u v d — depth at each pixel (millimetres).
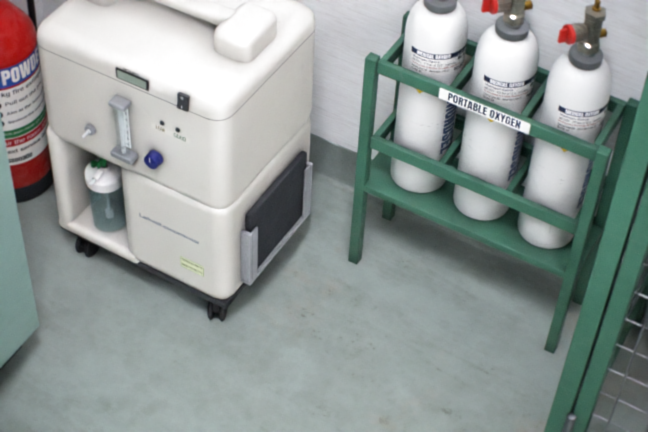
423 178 2273
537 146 2094
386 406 2245
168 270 2304
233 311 2381
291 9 2107
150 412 2219
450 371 2301
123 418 2208
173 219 2195
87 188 2386
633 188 1524
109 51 2026
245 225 2196
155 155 2086
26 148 2465
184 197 2144
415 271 2462
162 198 2173
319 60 2427
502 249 2229
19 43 2305
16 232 2022
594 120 2006
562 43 2102
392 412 2236
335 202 2582
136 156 2124
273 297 2407
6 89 2343
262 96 2054
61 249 2472
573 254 2145
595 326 1710
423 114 2166
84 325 2346
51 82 2130
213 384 2265
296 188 2310
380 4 2258
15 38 2299
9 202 1969
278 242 2338
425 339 2350
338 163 2580
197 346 2322
